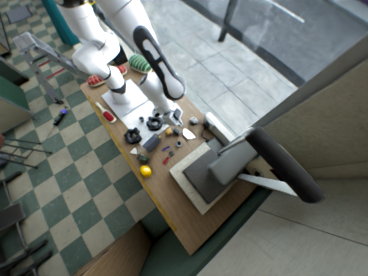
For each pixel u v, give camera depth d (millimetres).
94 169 1553
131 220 1394
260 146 150
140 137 765
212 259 507
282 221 427
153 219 1414
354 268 206
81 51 493
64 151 1600
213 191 504
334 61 277
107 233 1332
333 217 312
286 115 429
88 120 1776
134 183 1532
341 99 286
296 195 155
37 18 2576
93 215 1380
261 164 434
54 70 2058
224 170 394
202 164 539
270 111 506
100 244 1291
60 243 1260
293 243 334
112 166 1582
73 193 1440
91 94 887
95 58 527
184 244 620
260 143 149
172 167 676
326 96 307
